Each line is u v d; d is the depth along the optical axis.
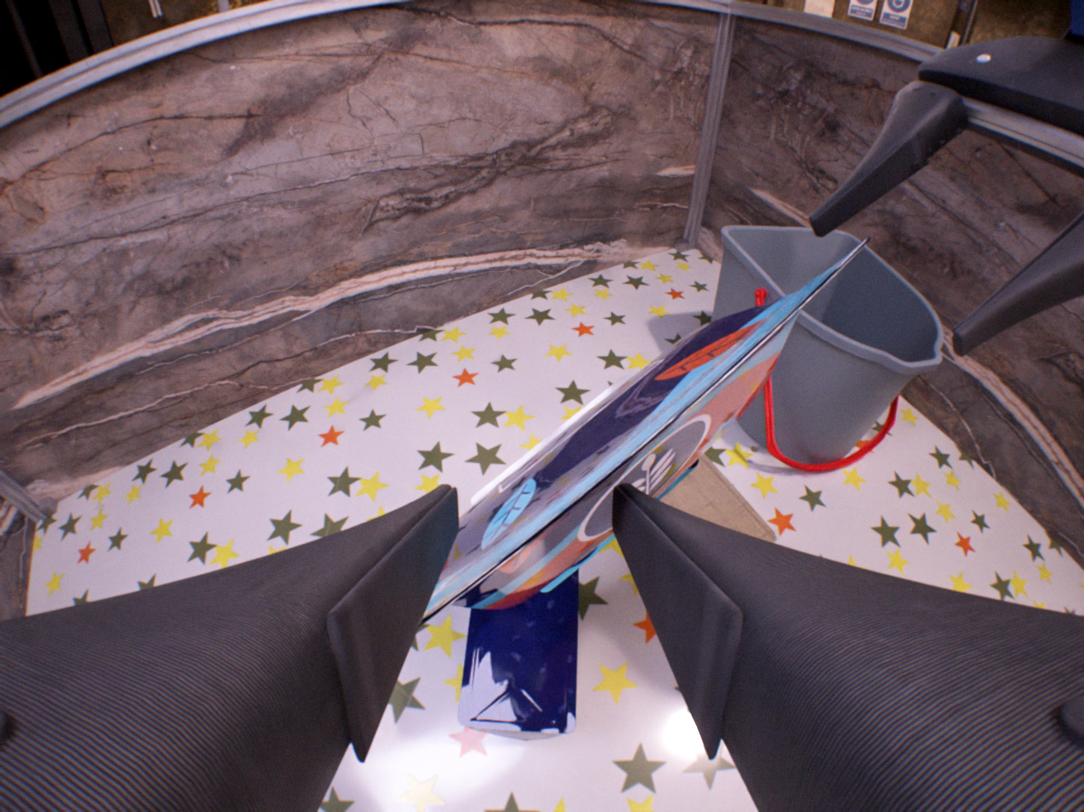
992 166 0.470
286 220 0.607
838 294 0.764
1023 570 0.519
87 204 0.408
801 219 0.844
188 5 0.461
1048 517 0.552
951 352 0.662
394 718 0.447
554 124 0.743
